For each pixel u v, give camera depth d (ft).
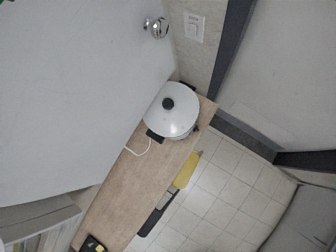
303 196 3.510
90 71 0.488
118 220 2.090
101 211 2.160
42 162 0.461
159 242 4.625
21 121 0.321
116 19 0.445
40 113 0.377
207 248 4.316
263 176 4.569
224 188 4.727
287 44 1.292
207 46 1.611
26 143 0.364
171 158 2.177
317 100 1.598
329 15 0.621
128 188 2.179
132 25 0.529
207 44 1.577
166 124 1.659
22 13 0.180
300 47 1.188
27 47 0.244
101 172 0.987
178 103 1.656
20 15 0.178
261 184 4.523
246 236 4.181
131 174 2.218
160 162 2.190
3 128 0.267
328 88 1.278
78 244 2.076
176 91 1.719
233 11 0.951
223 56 1.573
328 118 1.652
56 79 0.378
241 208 4.468
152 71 0.897
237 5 0.876
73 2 0.278
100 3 0.350
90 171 0.842
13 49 0.211
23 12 0.180
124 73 0.673
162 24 0.539
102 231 2.081
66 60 0.375
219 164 4.929
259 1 1.062
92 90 0.549
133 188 2.168
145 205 2.086
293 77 1.643
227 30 1.184
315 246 1.831
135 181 2.186
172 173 2.130
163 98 1.696
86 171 0.799
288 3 0.864
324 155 2.297
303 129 2.453
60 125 0.481
